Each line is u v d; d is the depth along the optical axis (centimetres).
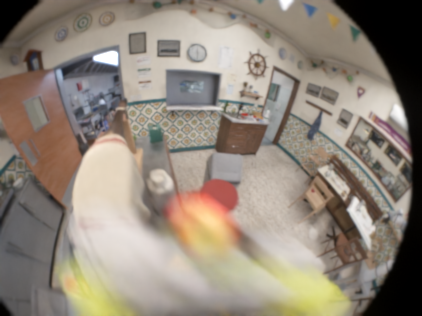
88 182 32.0
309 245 113.1
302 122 220.2
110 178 34.3
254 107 224.7
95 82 322.1
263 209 167.7
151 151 81.8
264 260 5.8
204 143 265.9
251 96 205.0
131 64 127.5
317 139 189.0
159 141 91.1
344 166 126.6
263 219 155.1
